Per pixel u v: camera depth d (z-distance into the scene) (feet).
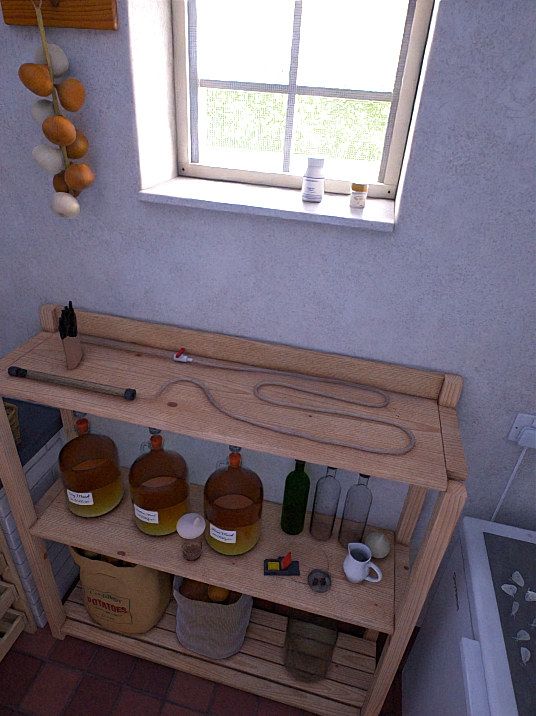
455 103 2.835
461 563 3.858
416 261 3.362
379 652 5.616
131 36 3.116
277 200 3.570
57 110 3.184
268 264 3.651
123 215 3.747
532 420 3.721
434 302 3.478
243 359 4.042
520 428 3.783
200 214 3.583
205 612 4.718
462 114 2.855
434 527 3.176
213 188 3.799
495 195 3.029
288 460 4.625
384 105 3.546
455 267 3.316
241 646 5.347
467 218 3.138
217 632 4.890
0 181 3.869
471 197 3.070
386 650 4.056
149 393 3.615
